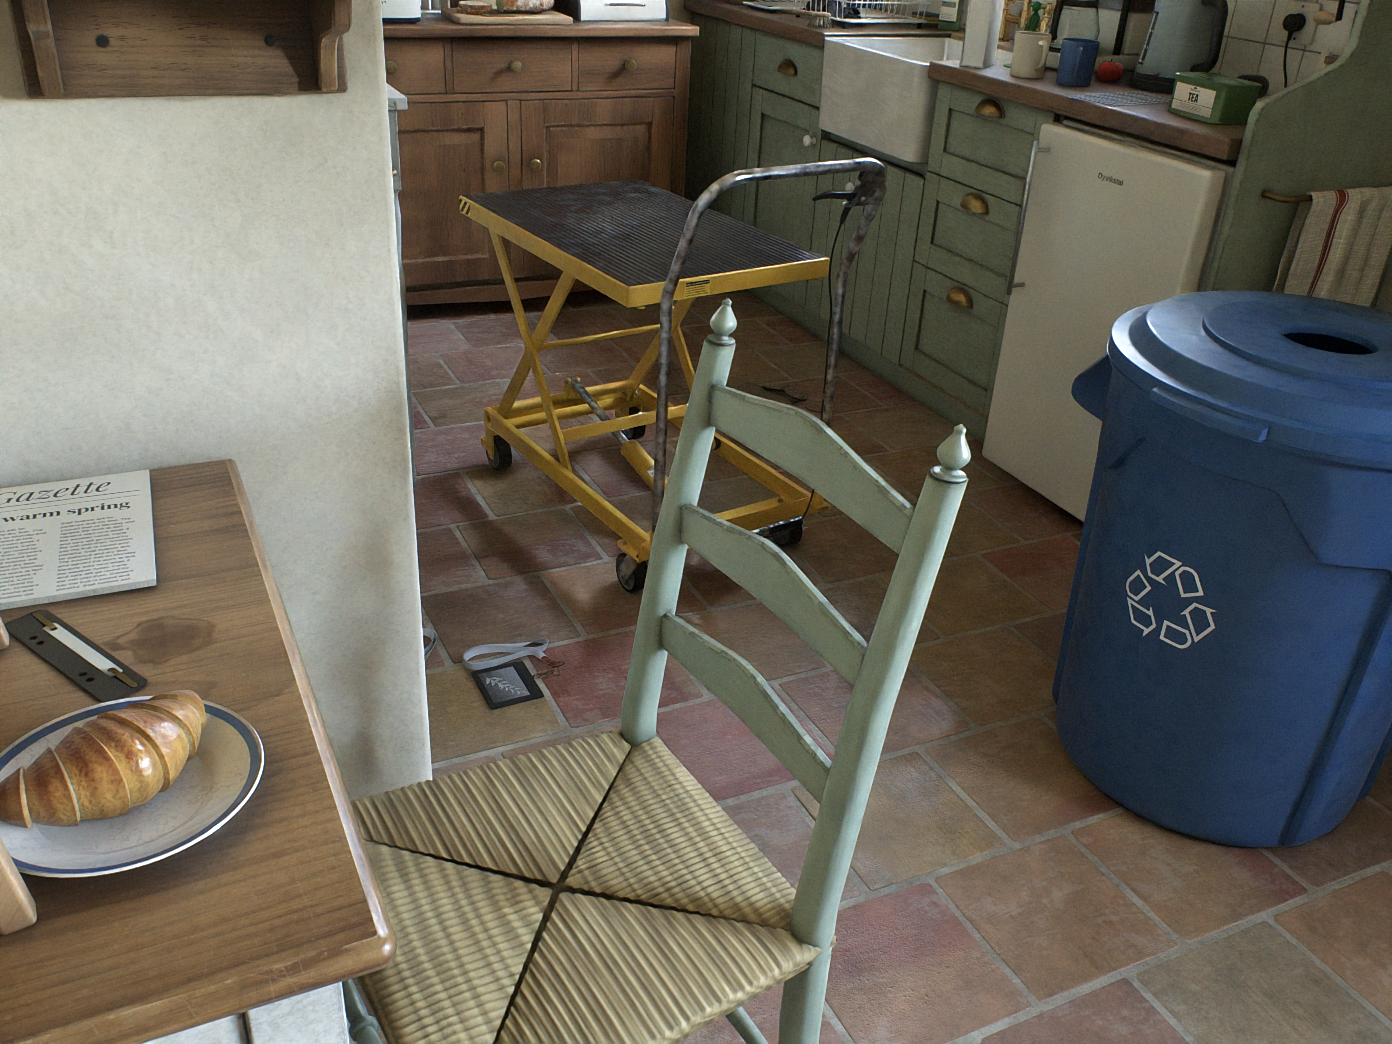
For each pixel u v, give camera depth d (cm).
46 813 71.1
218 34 103.8
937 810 192.4
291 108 110.5
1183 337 172.5
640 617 127.2
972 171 295.7
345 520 131.4
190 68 104.1
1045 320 273.2
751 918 111.7
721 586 248.9
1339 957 170.1
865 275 344.7
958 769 201.7
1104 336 257.7
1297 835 184.4
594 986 103.6
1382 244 243.4
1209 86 236.9
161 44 102.3
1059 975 164.6
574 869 116.0
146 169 107.6
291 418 123.7
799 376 354.9
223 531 107.6
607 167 380.4
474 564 251.5
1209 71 265.0
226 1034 70.3
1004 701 219.2
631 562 239.0
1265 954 169.9
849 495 101.4
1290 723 174.7
